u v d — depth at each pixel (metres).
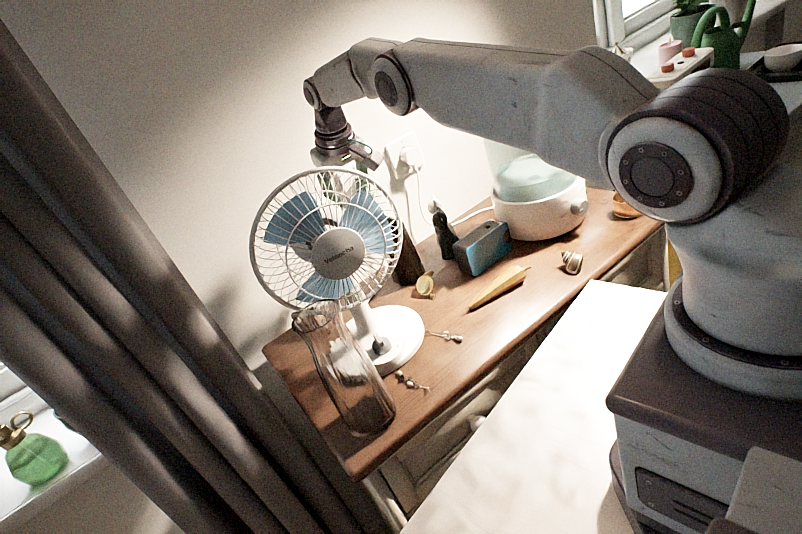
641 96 0.304
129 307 0.656
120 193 0.685
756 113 0.255
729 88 0.261
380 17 0.913
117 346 0.651
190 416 0.729
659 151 0.265
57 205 0.656
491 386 0.760
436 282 0.922
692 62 1.246
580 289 0.769
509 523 0.480
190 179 0.810
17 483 0.861
